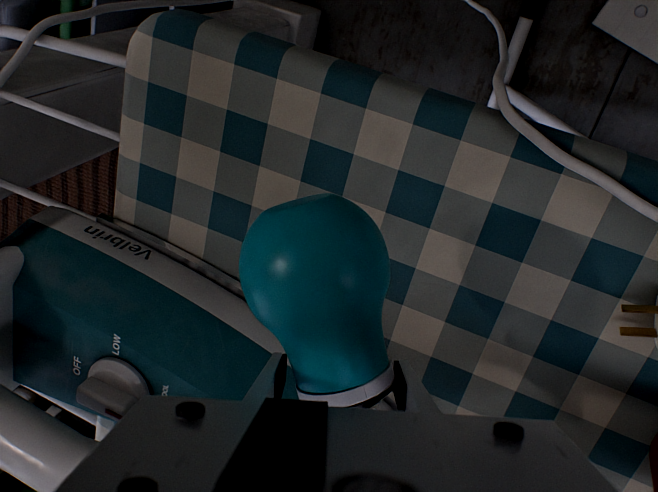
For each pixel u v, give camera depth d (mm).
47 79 613
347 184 348
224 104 354
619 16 1029
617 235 311
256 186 368
